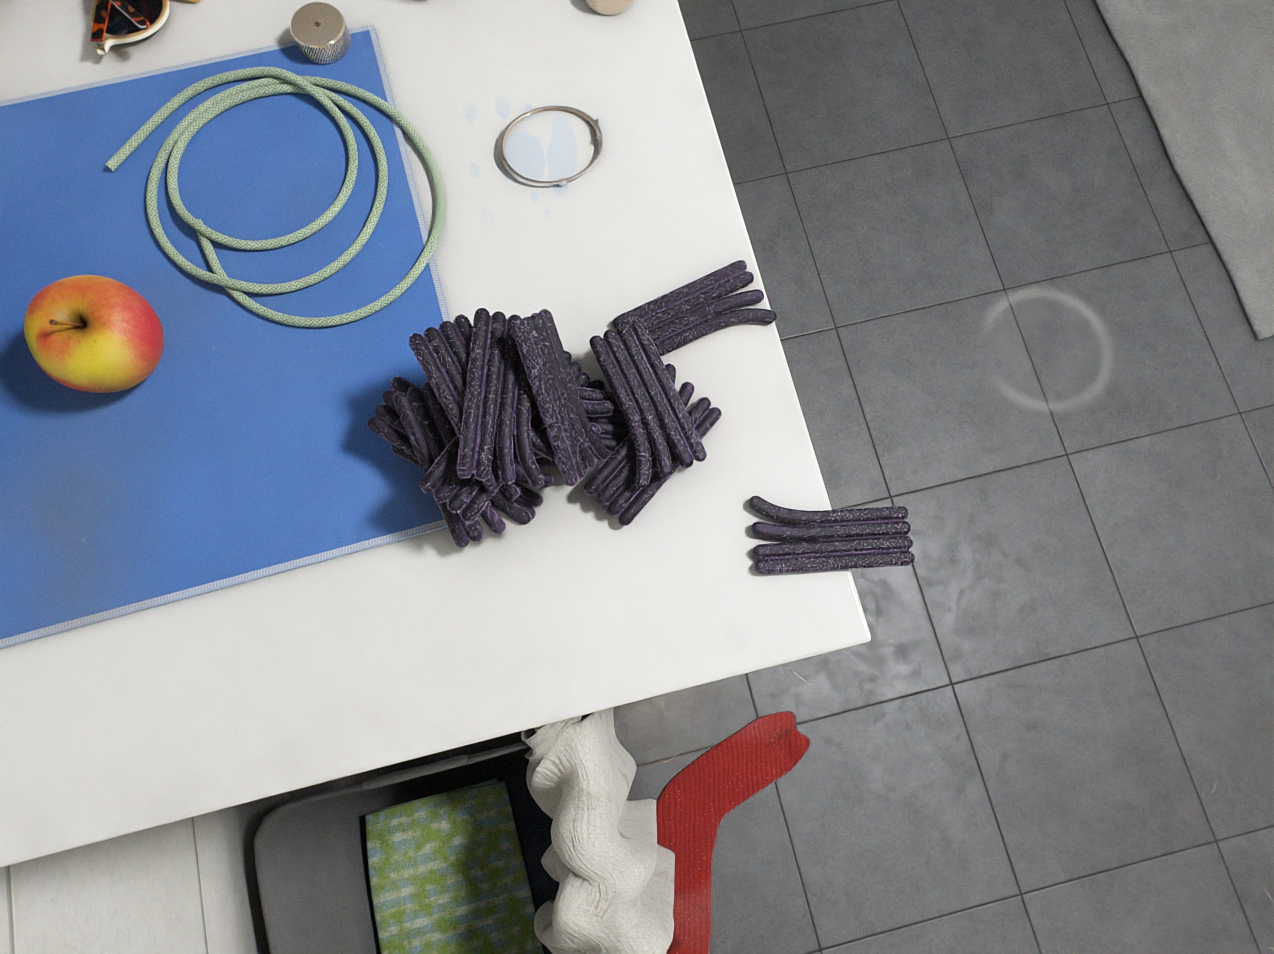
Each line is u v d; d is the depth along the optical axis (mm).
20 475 483
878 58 1627
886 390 1469
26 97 539
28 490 481
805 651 473
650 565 482
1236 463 1452
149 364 473
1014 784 1321
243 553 475
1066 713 1348
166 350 502
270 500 482
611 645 471
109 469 484
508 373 440
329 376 500
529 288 521
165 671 463
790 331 1492
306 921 935
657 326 511
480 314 440
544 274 523
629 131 548
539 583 478
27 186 525
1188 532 1422
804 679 1351
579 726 893
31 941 582
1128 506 1430
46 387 495
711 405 506
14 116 536
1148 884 1292
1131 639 1378
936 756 1328
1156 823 1313
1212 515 1429
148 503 480
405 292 514
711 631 474
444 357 438
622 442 484
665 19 569
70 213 521
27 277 511
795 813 1304
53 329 446
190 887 788
